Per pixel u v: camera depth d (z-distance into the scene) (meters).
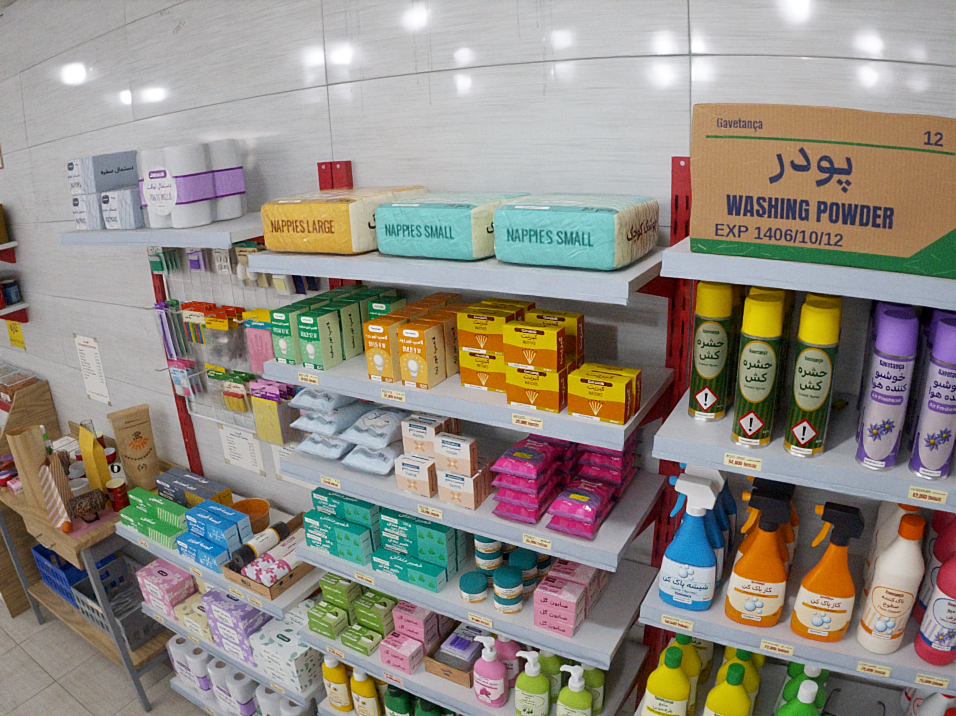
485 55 1.376
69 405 2.961
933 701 1.041
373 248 1.356
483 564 1.499
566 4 1.250
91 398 2.799
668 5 1.153
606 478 1.364
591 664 1.307
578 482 1.326
